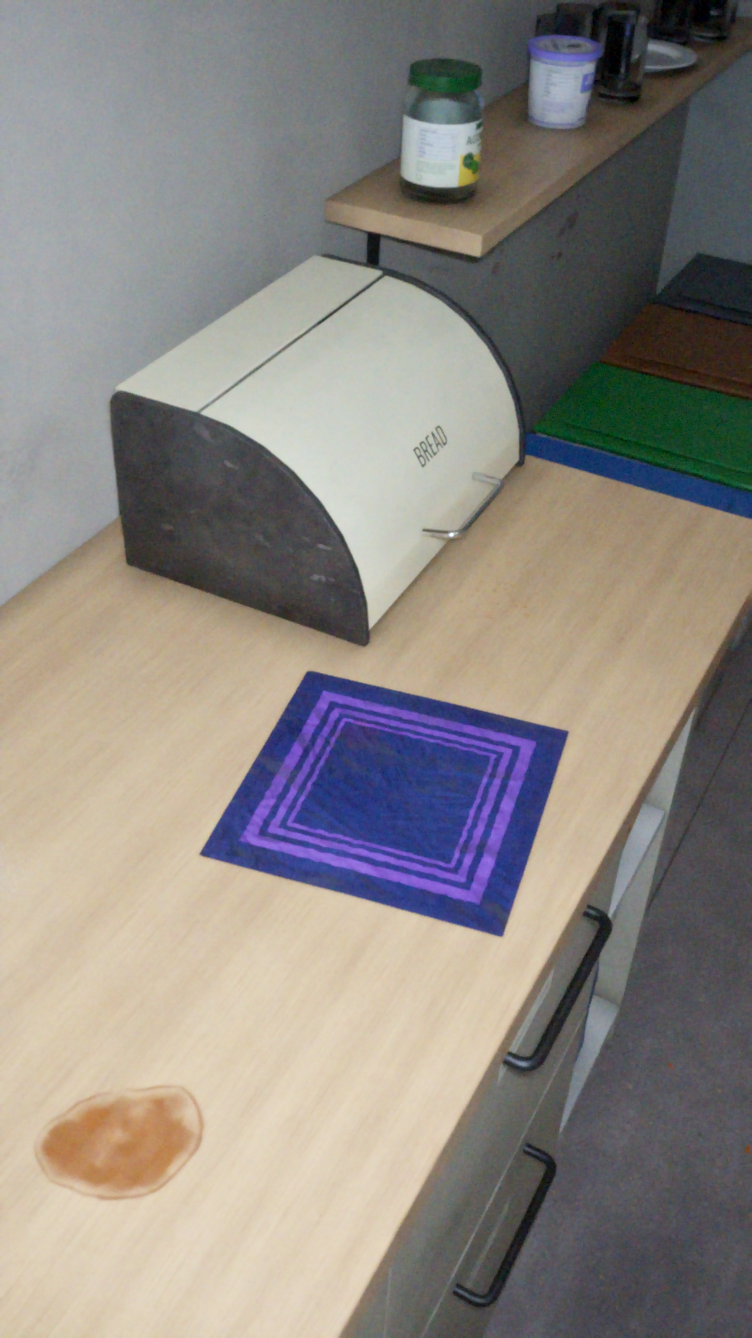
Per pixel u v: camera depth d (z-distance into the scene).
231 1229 0.758
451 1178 0.983
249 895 0.954
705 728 2.493
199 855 0.983
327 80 1.428
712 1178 1.774
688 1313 1.632
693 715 1.524
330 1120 0.815
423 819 1.018
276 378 1.199
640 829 1.597
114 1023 0.865
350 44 1.446
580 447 2.144
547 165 1.622
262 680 1.144
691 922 2.121
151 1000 0.880
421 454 1.249
